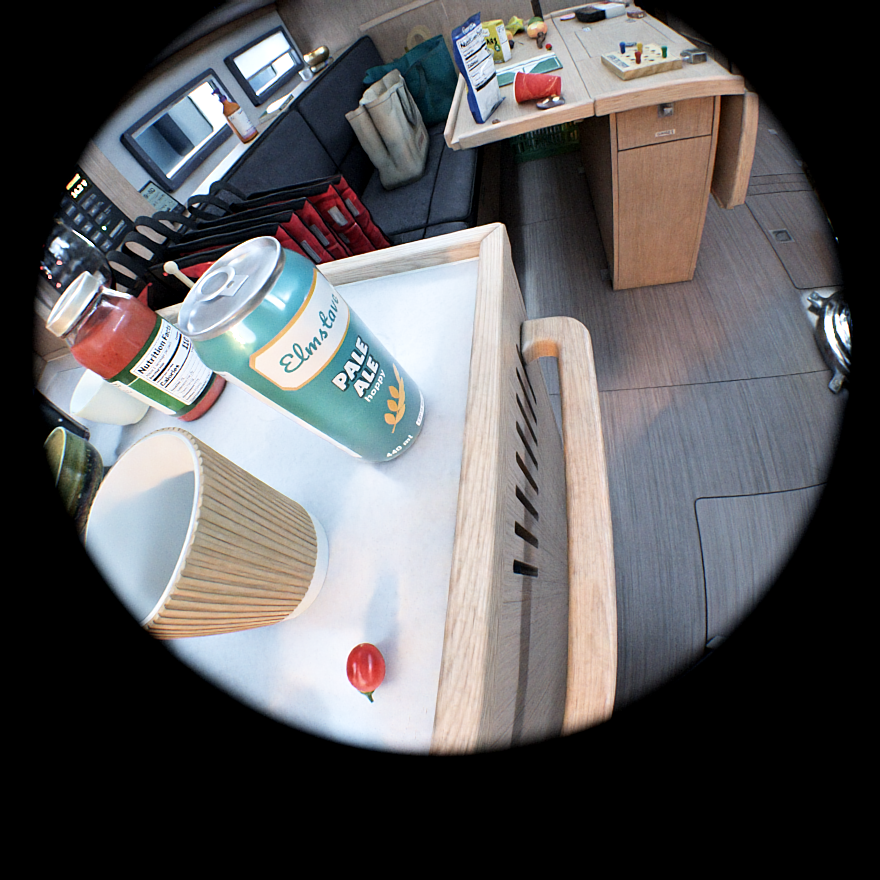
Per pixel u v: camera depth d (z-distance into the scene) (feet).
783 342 3.216
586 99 2.501
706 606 2.360
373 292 1.152
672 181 3.065
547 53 3.546
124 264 1.457
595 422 0.880
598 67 2.916
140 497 0.589
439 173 4.519
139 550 0.564
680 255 3.742
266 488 0.621
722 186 3.035
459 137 2.856
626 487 3.103
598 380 3.777
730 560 2.467
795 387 2.949
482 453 0.649
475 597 0.519
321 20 5.902
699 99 2.433
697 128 2.628
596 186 4.532
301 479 0.839
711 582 2.439
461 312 0.959
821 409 2.732
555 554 1.501
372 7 5.684
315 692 0.555
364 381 0.580
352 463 0.814
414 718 0.488
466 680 0.456
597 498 0.780
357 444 0.661
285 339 0.449
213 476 0.479
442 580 0.608
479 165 4.701
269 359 0.451
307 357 0.483
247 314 0.422
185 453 0.593
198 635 0.450
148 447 0.568
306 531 0.655
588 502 0.782
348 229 2.564
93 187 2.126
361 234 2.704
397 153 4.315
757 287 3.642
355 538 0.709
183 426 1.130
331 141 4.635
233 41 4.817
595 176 4.452
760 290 3.609
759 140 4.880
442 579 0.609
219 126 5.007
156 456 0.585
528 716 0.770
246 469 0.920
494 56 3.808
